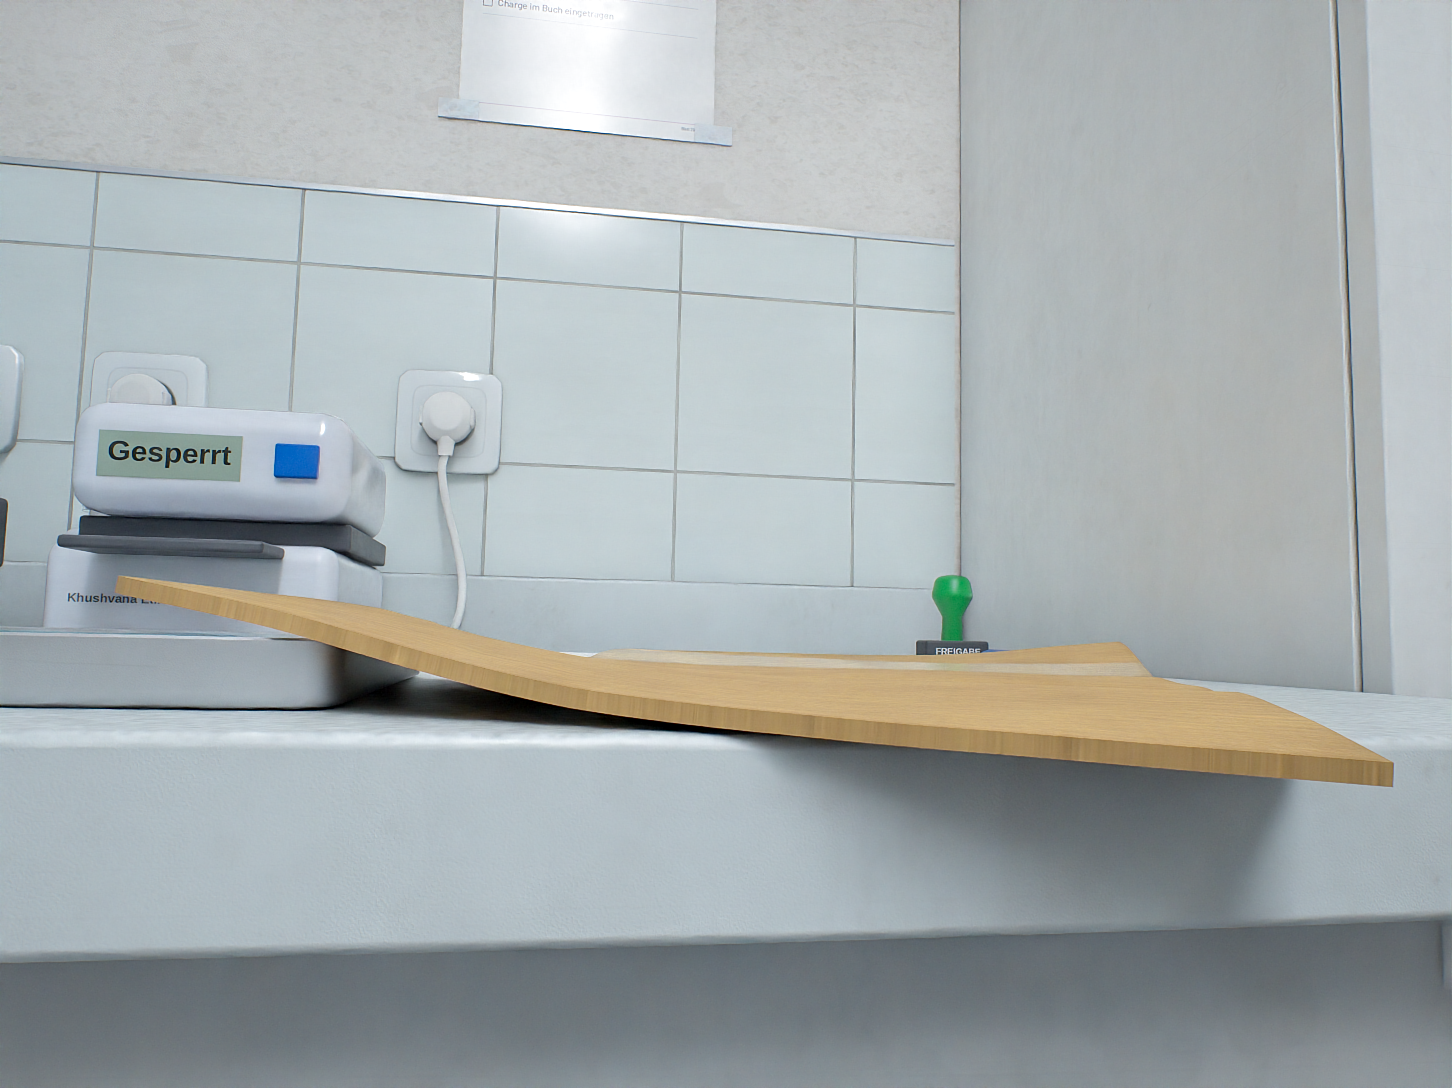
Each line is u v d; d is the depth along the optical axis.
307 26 0.842
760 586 0.850
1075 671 0.478
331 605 0.298
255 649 0.229
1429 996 0.275
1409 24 0.471
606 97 0.878
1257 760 0.174
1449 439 0.455
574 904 0.191
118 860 0.178
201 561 0.531
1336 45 0.487
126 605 0.523
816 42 0.917
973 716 0.206
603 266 0.864
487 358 0.841
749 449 0.872
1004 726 0.192
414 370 0.823
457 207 0.847
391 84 0.849
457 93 0.858
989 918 0.204
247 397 0.806
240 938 0.181
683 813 0.196
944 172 0.928
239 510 0.556
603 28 0.883
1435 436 0.454
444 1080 0.231
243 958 0.226
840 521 0.880
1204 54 0.582
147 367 0.788
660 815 0.195
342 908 0.184
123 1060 0.220
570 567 0.837
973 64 0.905
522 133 0.865
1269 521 0.517
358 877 0.185
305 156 0.832
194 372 0.793
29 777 0.177
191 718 0.208
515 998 0.235
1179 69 0.605
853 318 0.898
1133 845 0.210
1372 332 0.458
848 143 0.914
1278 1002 0.267
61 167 0.796
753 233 0.889
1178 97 0.605
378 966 0.231
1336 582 0.472
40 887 0.176
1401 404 0.452
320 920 0.183
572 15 0.879
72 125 0.804
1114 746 0.180
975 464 0.871
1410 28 0.471
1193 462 0.579
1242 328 0.542
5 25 0.802
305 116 0.835
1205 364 0.572
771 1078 0.243
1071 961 0.258
